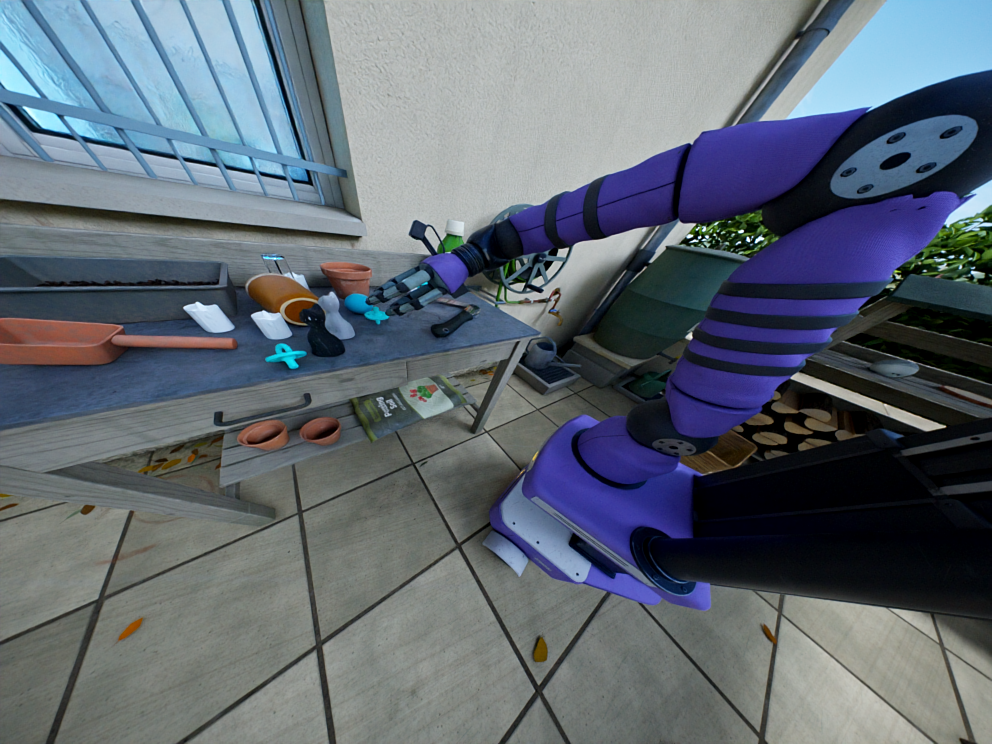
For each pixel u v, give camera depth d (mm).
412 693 529
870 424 1022
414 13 433
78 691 467
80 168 466
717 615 737
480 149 649
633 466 365
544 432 1271
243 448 730
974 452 214
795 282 179
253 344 385
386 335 483
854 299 173
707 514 381
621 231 263
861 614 804
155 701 472
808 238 165
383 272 707
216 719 468
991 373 1124
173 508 459
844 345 1131
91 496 345
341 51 426
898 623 800
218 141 469
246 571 645
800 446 1143
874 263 156
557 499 379
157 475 803
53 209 405
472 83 542
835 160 144
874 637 757
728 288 217
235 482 655
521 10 494
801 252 170
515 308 1316
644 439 344
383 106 501
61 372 279
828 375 1200
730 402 252
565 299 1516
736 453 1208
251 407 362
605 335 1588
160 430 316
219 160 491
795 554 199
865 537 174
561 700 555
